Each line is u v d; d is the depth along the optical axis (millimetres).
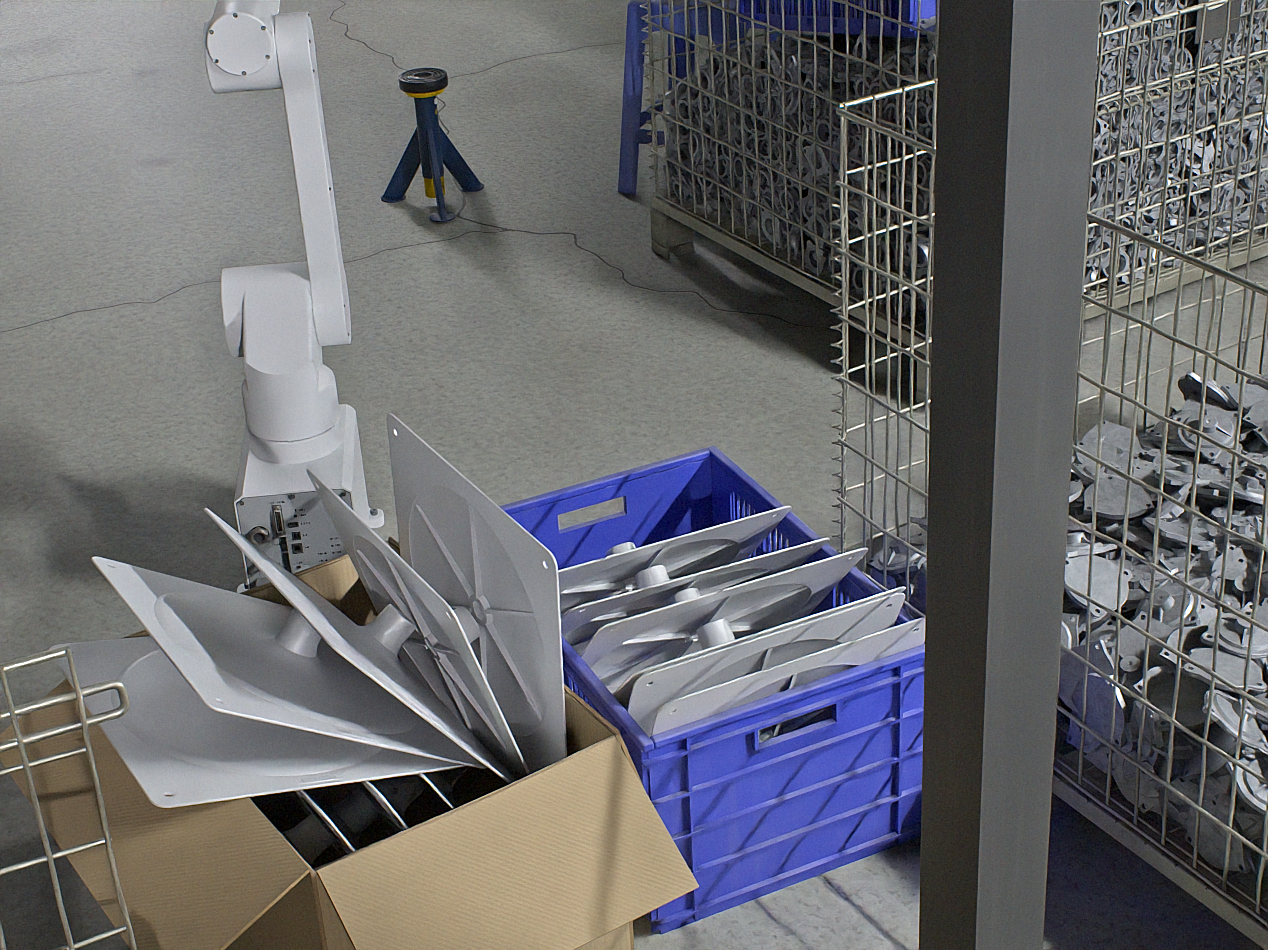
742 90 4049
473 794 2686
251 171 5029
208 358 4103
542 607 2274
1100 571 2674
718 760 2470
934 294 1586
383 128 5256
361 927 2069
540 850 2165
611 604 2628
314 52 3121
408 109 5376
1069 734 2616
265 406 3186
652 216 4414
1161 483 2255
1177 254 2123
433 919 2095
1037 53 1436
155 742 2250
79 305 4367
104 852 2219
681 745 2432
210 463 3713
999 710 1709
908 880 2625
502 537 2301
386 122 5295
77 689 1594
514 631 2383
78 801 2294
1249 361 3851
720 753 2466
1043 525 1643
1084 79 1470
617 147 5044
